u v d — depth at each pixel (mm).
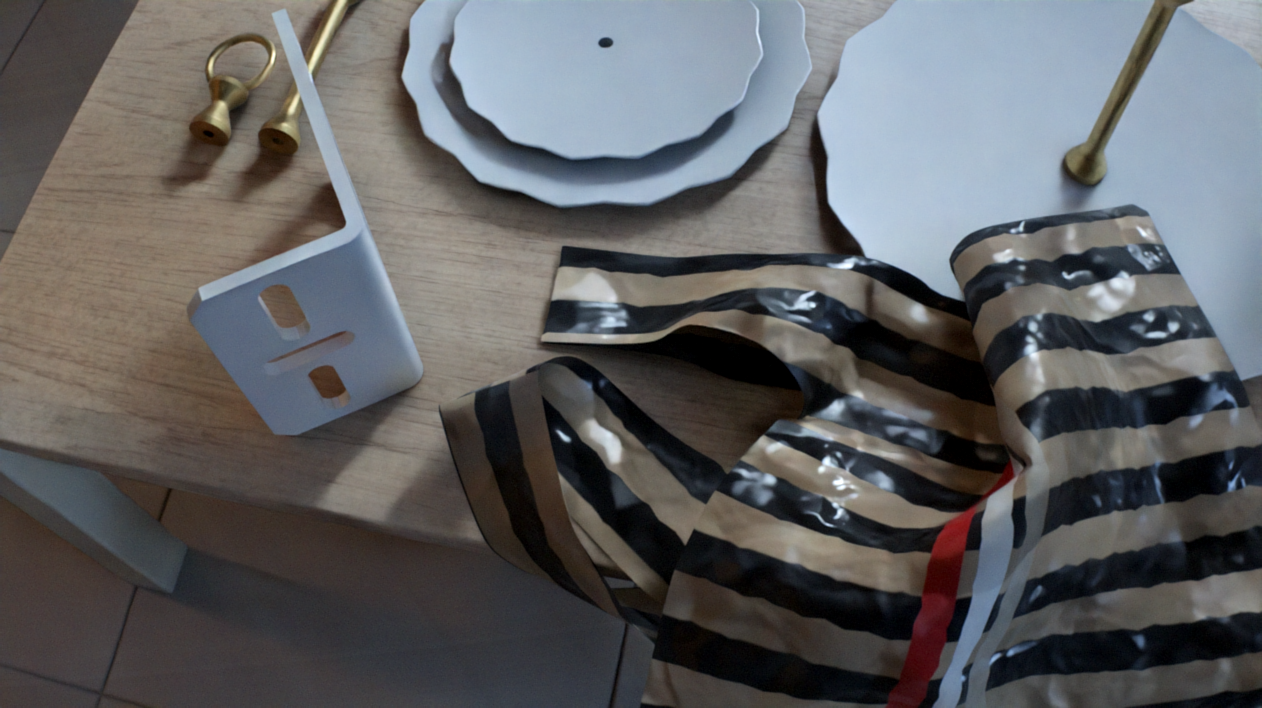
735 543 421
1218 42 566
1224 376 465
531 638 700
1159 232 516
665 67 562
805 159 543
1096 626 432
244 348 412
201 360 501
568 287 510
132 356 503
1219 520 445
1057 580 411
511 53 569
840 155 533
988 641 403
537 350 499
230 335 401
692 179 527
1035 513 386
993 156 538
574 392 479
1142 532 437
